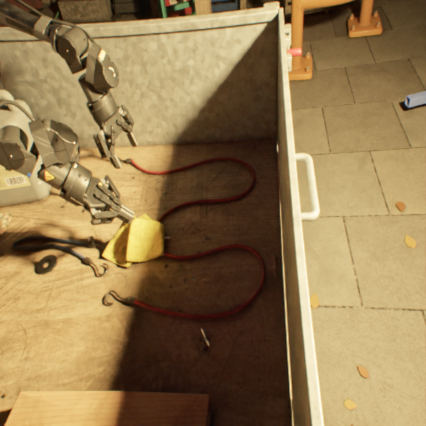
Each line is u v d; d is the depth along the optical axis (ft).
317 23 10.114
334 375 4.101
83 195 2.805
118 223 3.479
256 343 2.546
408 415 3.810
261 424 2.227
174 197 3.623
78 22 12.303
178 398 2.245
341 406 3.903
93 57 3.136
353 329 4.413
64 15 12.235
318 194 5.924
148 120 4.091
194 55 3.659
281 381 2.368
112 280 3.051
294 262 1.672
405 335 4.317
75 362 2.633
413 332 4.332
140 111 4.042
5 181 3.666
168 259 3.120
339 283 4.827
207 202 3.502
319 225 5.501
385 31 9.229
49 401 2.349
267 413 2.261
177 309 2.794
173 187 3.723
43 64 3.874
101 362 2.605
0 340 2.835
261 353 2.497
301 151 6.688
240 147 4.025
